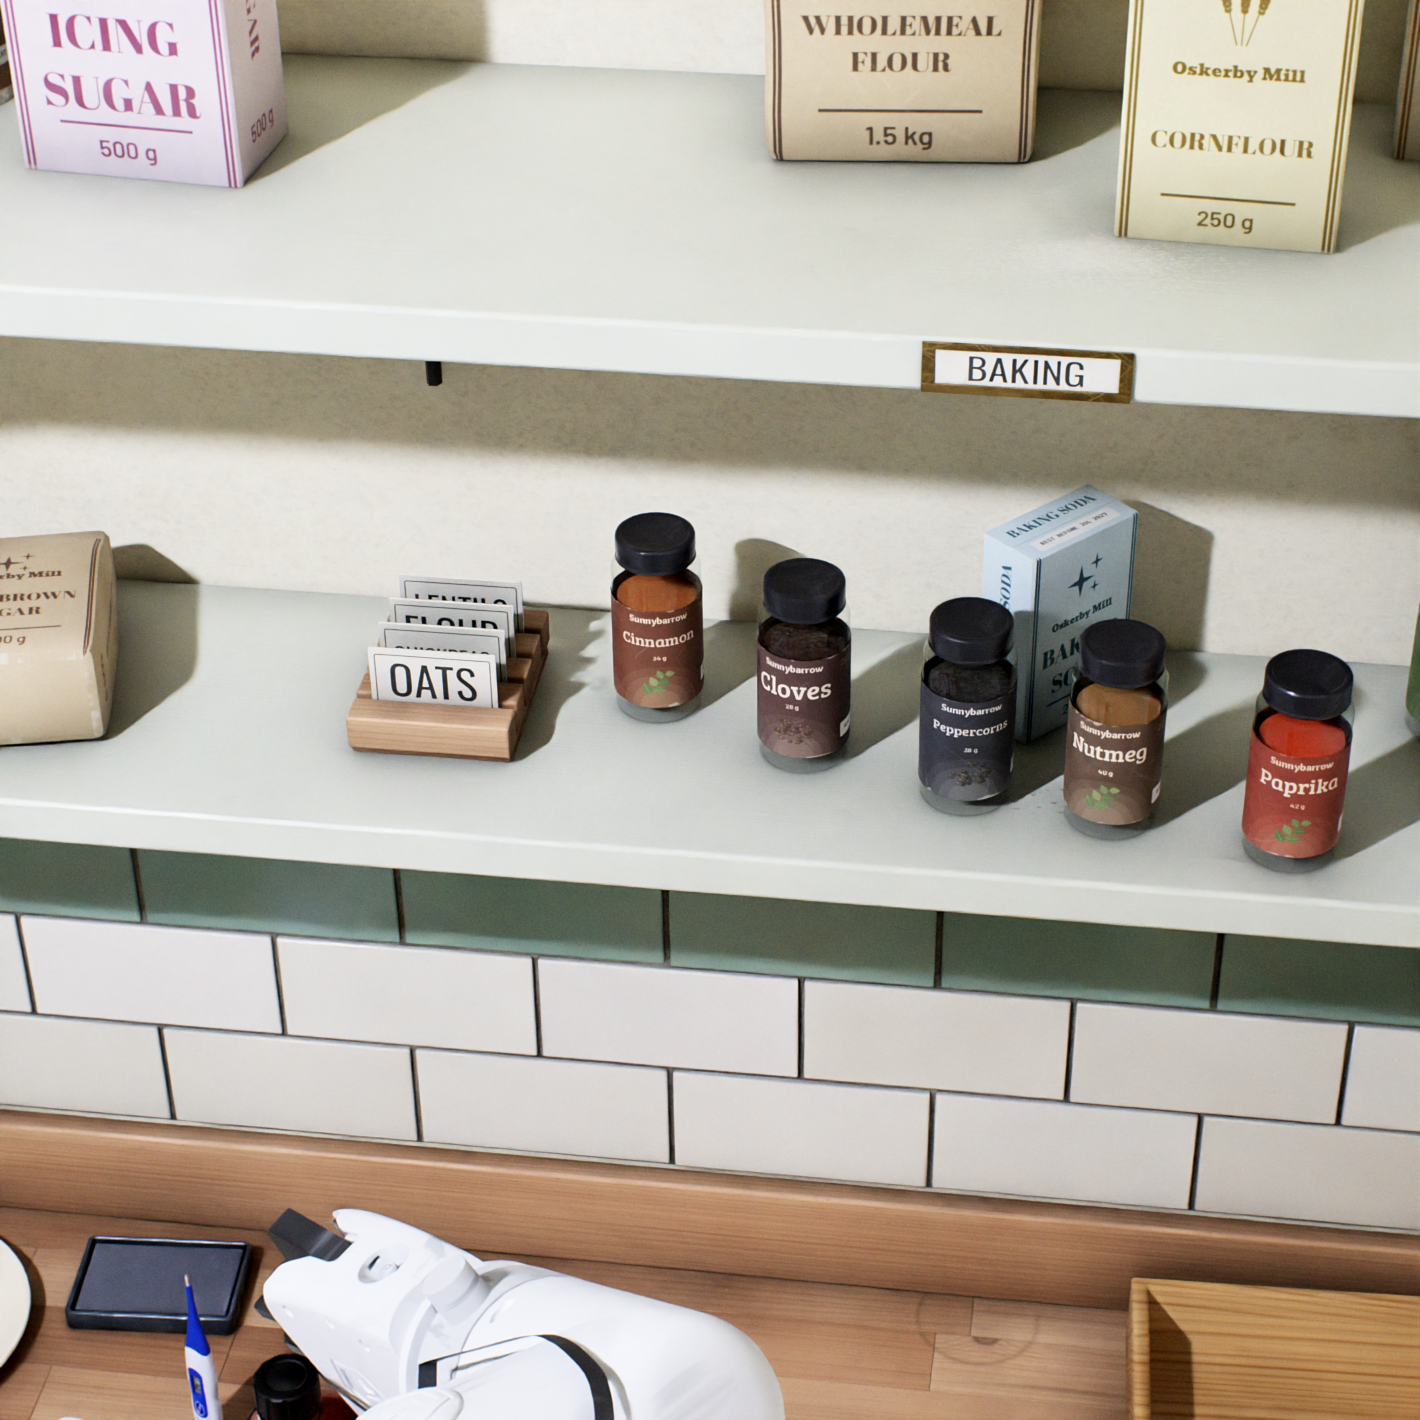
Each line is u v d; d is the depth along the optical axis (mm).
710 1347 968
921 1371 1746
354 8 1400
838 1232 1777
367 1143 1806
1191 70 1197
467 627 1485
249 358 1514
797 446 1500
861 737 1472
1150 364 1166
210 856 1695
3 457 1568
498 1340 1019
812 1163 1765
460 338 1201
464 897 1687
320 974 1734
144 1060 1792
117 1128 1818
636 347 1193
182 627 1558
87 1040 1789
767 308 1195
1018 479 1493
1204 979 1648
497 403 1509
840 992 1689
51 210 1274
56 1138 1821
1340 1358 1740
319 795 1436
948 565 1527
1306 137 1203
